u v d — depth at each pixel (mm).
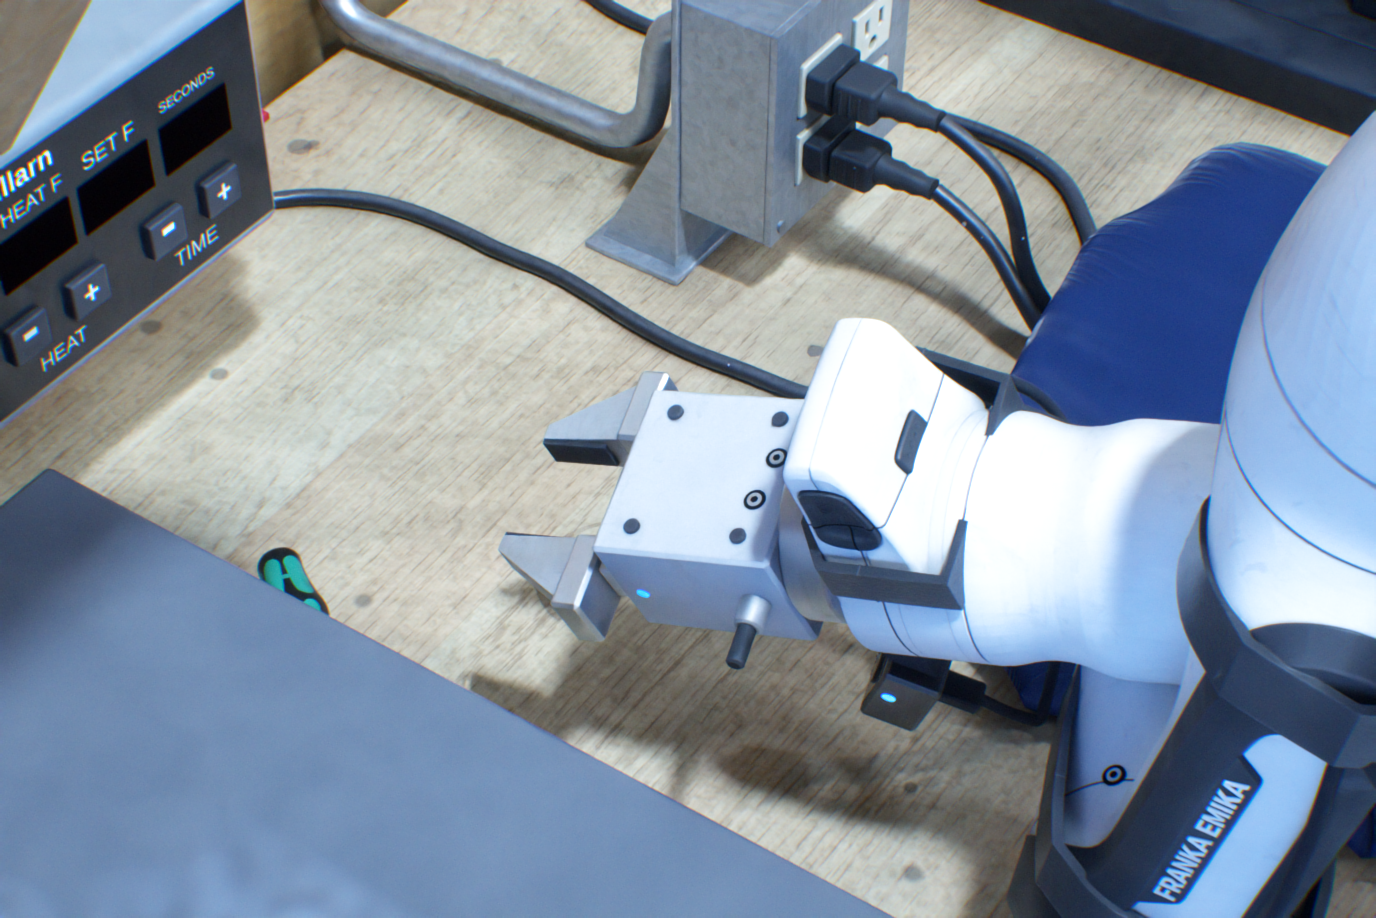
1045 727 1050
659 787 1026
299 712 855
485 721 853
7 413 1021
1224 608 712
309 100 1355
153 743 845
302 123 1341
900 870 998
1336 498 671
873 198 1299
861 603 858
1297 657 697
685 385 1197
